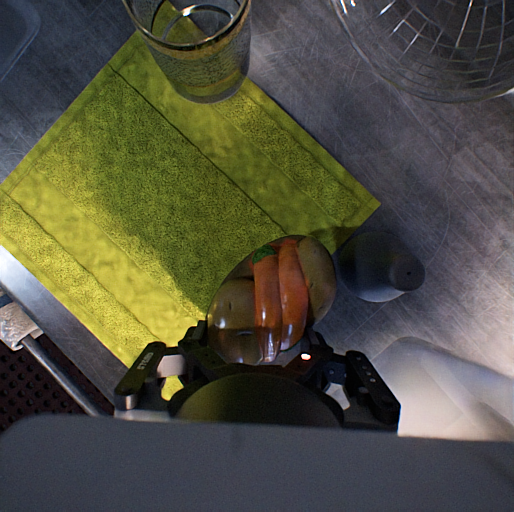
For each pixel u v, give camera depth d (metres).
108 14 0.292
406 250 0.239
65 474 0.051
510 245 0.286
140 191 0.292
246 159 0.288
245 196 0.289
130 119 0.290
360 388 0.170
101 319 0.298
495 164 0.284
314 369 0.184
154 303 0.295
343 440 0.060
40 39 0.295
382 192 0.289
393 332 0.293
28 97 0.297
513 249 0.286
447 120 0.284
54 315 0.304
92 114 0.291
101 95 0.290
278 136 0.286
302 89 0.288
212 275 0.292
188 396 0.161
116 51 0.293
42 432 0.060
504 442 0.061
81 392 0.344
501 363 0.290
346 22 0.284
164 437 0.059
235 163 0.289
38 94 0.297
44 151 0.294
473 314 0.290
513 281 0.287
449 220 0.287
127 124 0.290
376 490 0.050
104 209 0.294
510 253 0.287
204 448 0.057
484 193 0.285
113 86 0.289
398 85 0.241
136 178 0.292
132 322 0.297
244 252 0.291
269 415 0.108
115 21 0.292
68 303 0.299
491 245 0.287
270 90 0.289
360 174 0.289
